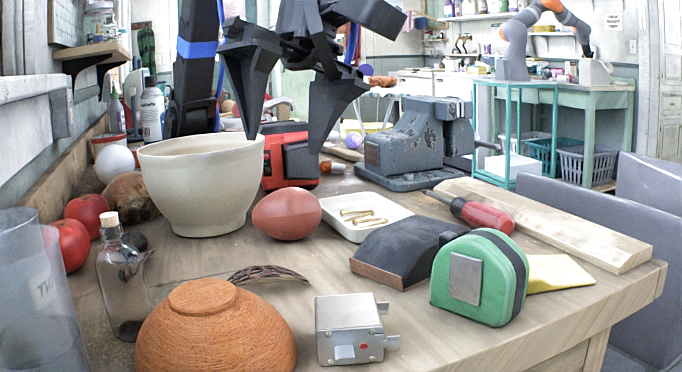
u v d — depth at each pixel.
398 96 2.719
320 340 0.312
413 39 6.053
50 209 0.602
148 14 4.684
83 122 1.142
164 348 0.277
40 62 0.598
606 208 1.225
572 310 0.366
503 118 4.314
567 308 0.371
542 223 0.531
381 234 0.466
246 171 0.547
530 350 0.351
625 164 1.786
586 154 3.244
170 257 0.509
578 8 3.723
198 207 0.529
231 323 0.292
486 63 4.773
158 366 0.273
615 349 1.243
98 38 0.896
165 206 0.535
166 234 0.580
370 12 0.365
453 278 0.366
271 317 0.319
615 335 1.224
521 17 3.283
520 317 0.366
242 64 0.418
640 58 3.217
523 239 0.524
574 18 3.350
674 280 1.028
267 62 0.386
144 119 1.195
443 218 0.606
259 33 0.374
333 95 0.469
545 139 3.972
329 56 0.427
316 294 0.425
